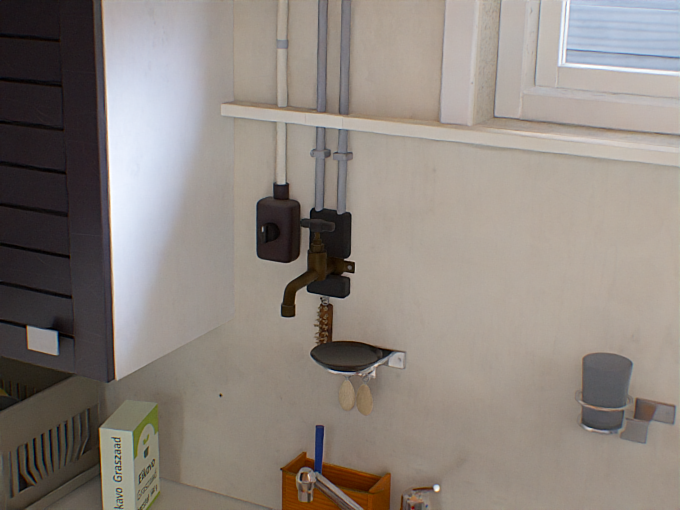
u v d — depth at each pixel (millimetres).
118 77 1597
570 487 1776
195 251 1843
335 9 1753
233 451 2064
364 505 1860
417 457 1890
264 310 1955
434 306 1805
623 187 1620
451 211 1750
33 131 1630
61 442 2062
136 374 2123
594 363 1707
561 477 1779
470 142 1665
